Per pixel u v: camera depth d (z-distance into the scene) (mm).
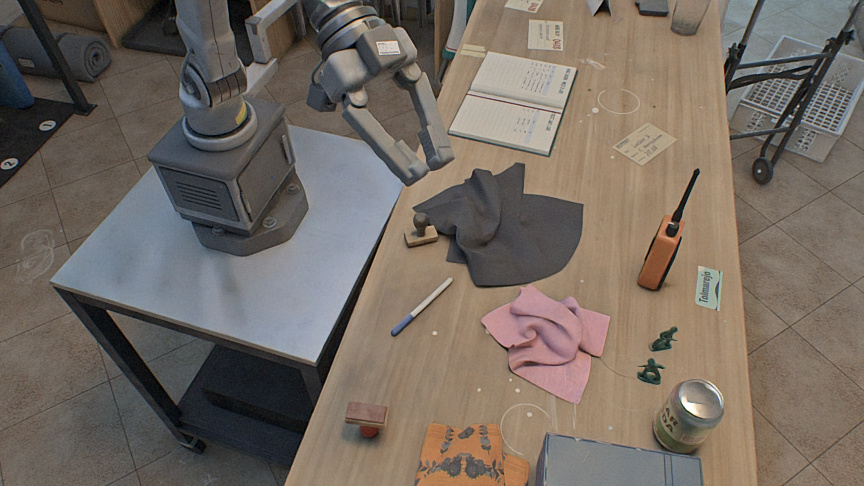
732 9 3336
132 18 3183
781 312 2093
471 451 839
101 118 2781
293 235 1215
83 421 1861
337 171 1330
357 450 864
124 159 2605
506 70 1416
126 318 2096
